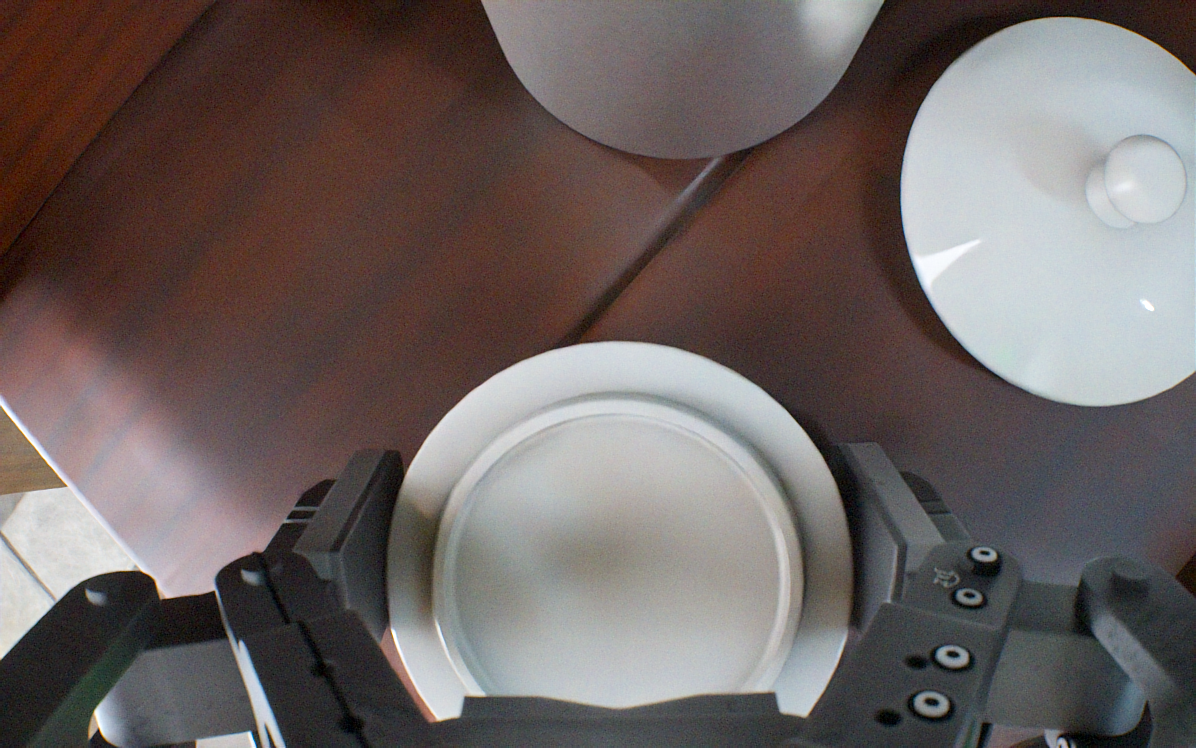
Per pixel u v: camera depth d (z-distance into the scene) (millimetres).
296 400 165
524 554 134
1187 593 97
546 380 137
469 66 167
